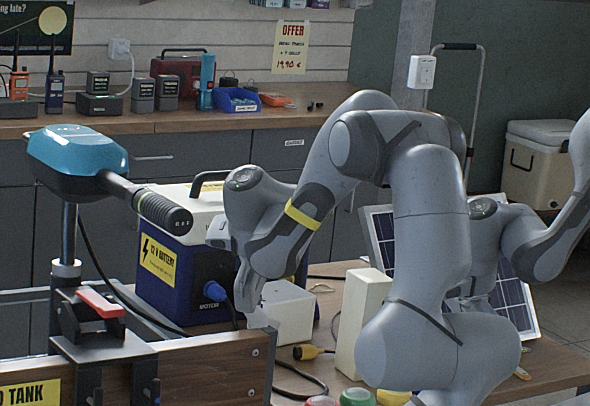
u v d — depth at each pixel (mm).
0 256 3924
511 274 2762
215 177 2678
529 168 5592
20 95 3936
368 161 1814
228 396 2226
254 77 4941
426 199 1754
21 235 3945
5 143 3822
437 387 1752
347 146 1824
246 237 2266
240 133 4294
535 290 5639
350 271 2443
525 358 2654
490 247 2269
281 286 2634
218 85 4805
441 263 1741
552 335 5092
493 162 5853
